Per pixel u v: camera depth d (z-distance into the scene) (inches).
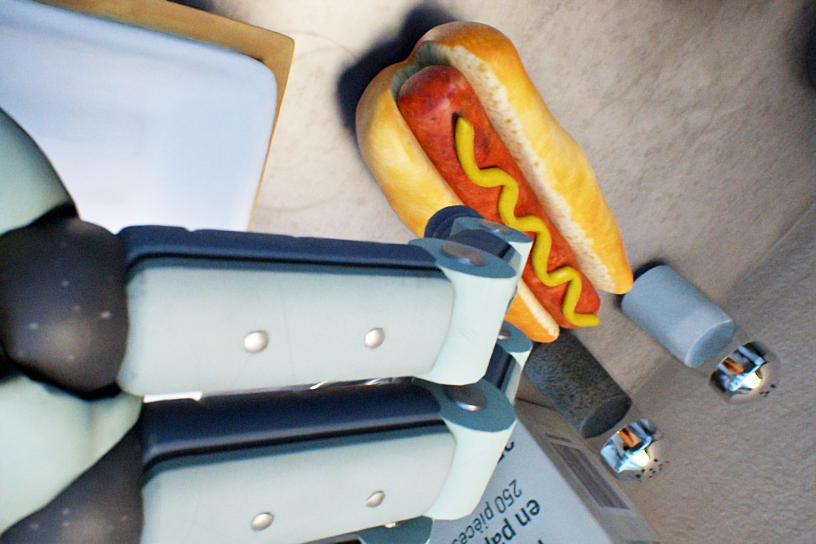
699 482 15.67
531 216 8.25
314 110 7.98
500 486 13.58
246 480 2.13
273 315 1.98
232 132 5.83
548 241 8.52
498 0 8.17
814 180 14.60
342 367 2.24
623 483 17.05
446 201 7.61
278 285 1.97
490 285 2.46
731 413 15.53
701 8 9.80
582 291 9.90
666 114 10.95
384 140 6.86
